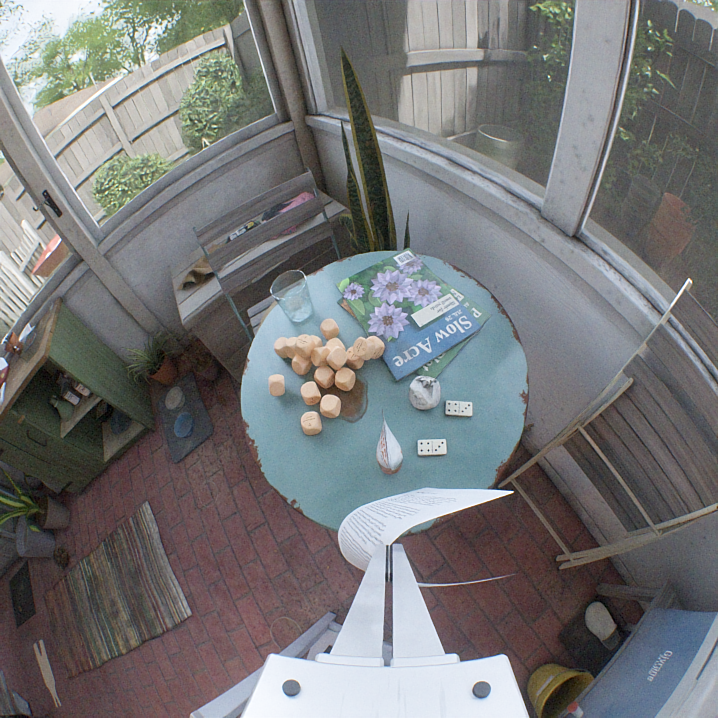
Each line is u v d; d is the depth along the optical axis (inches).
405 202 38.67
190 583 38.32
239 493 46.05
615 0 4.70
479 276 33.80
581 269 19.07
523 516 37.39
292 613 35.31
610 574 28.61
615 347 19.97
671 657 7.61
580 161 14.83
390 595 35.32
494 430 18.09
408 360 21.24
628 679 10.00
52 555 39.95
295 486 18.36
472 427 18.47
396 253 27.00
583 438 23.93
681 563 15.81
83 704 19.24
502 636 29.01
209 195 46.63
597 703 10.51
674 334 13.65
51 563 38.73
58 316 34.32
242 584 38.11
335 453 19.12
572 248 18.96
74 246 33.41
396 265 26.18
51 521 39.13
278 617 35.06
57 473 39.61
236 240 32.23
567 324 24.56
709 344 10.05
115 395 45.09
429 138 28.94
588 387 25.18
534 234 21.83
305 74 37.66
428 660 3.22
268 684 2.32
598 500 29.53
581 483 32.12
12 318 30.97
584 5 6.52
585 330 22.67
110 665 27.47
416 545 38.50
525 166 20.84
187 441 52.19
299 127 46.66
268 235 33.51
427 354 21.23
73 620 31.46
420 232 39.85
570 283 21.94
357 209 33.03
